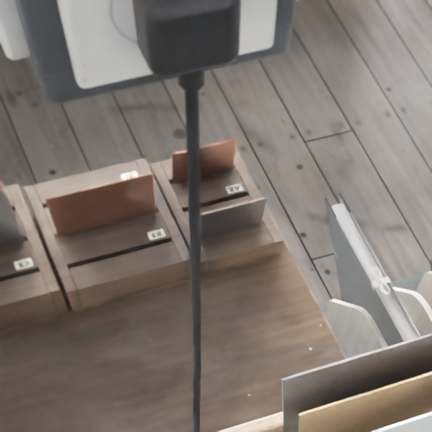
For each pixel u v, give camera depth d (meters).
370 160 2.452
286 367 1.359
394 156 2.462
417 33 2.651
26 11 0.327
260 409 1.328
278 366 1.358
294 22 2.624
